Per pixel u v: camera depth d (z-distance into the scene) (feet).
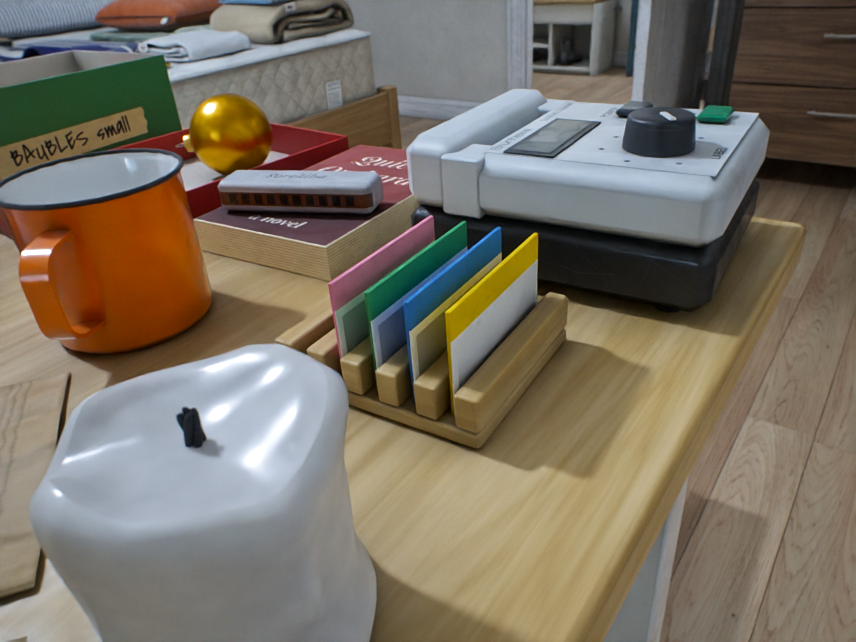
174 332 1.074
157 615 0.449
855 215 7.298
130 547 0.416
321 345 0.892
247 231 1.290
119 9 8.329
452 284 0.863
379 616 0.620
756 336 1.082
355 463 0.803
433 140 1.128
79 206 0.917
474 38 11.100
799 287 5.998
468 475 0.773
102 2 10.094
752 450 4.229
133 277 0.998
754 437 4.332
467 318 0.791
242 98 1.714
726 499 3.891
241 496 0.456
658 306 1.070
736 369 0.982
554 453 0.796
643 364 0.943
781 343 5.251
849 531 3.637
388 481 0.773
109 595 0.445
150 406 0.553
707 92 9.356
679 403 0.863
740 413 4.549
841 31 6.875
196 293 1.100
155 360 1.034
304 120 7.401
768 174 8.596
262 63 6.869
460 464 0.790
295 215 1.342
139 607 0.445
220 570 0.434
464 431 0.805
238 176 1.364
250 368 0.565
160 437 0.525
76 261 0.961
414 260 0.878
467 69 11.440
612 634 1.877
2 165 1.751
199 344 1.068
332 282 0.834
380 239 1.337
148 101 2.064
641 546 0.710
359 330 0.904
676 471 0.775
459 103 11.811
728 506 3.844
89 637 0.620
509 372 0.832
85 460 0.508
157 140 1.894
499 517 0.715
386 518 0.724
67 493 0.438
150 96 2.066
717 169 0.949
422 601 0.631
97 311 1.004
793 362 5.023
